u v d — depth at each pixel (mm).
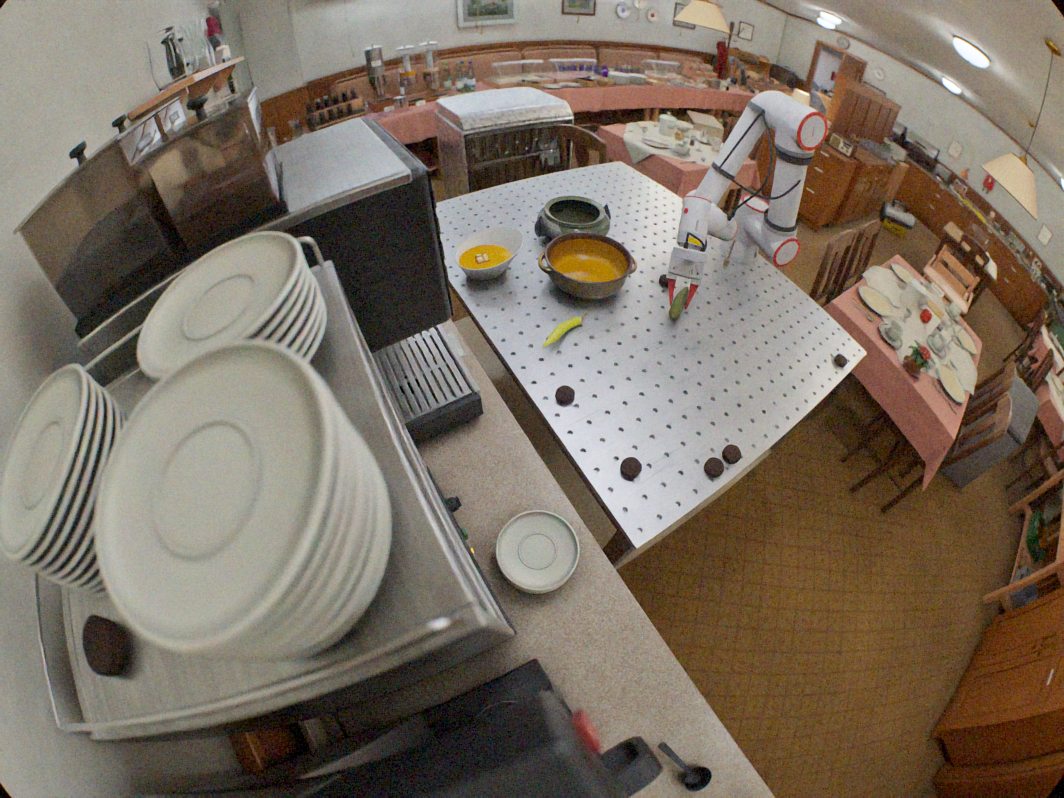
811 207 2972
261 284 230
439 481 781
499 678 540
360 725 501
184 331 206
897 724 880
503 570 633
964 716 606
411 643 137
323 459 129
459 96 2209
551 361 968
